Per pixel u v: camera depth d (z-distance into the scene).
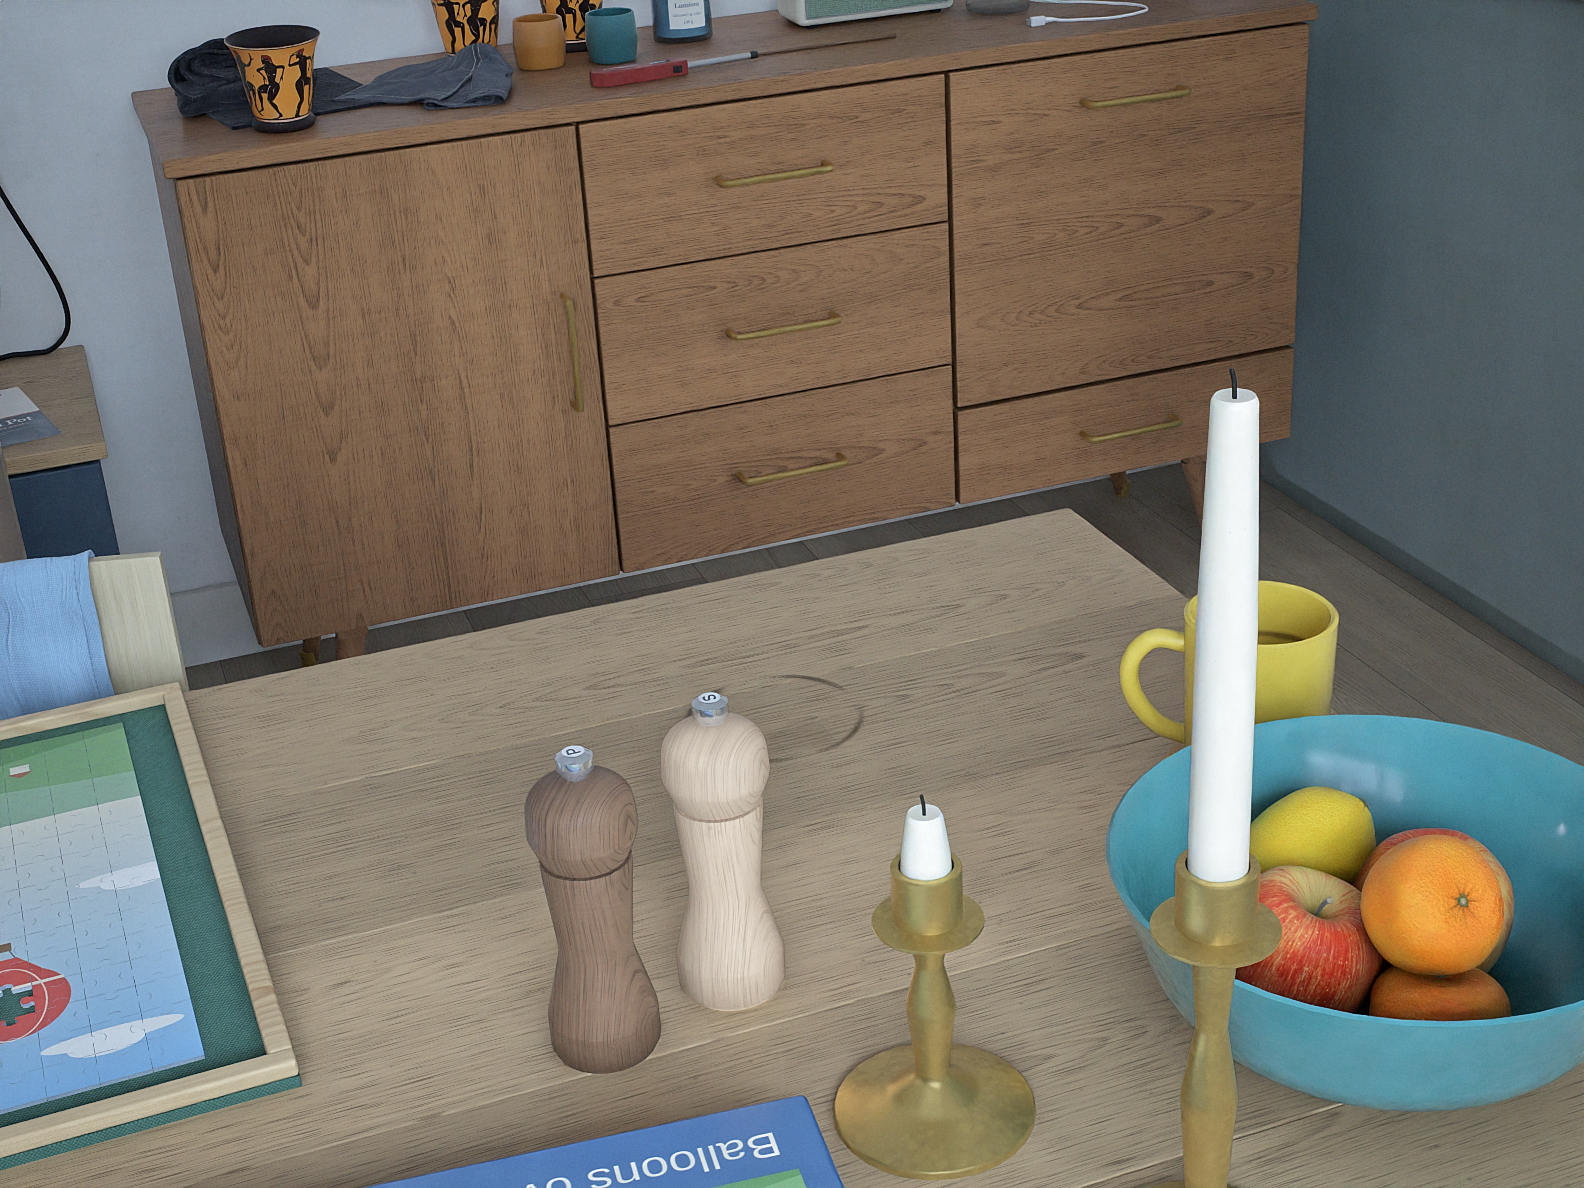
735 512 2.792
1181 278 2.894
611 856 0.933
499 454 2.643
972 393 2.849
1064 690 1.286
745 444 2.758
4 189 2.726
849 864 1.127
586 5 2.752
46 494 2.478
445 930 1.092
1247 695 0.728
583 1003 0.967
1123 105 2.760
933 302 2.774
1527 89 2.644
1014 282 2.805
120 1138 0.957
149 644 1.410
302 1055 1.004
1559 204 2.631
